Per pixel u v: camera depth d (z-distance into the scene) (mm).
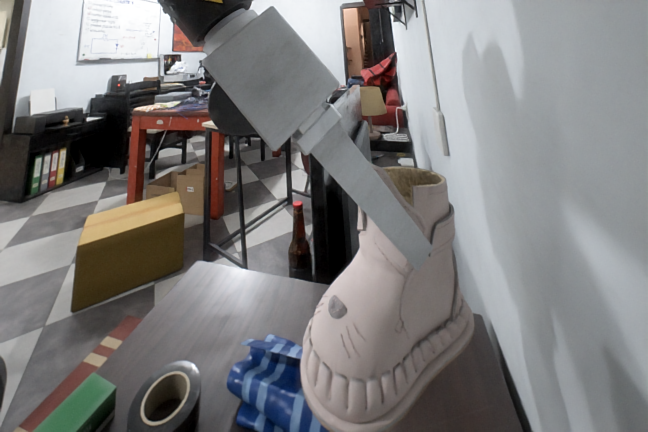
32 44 2850
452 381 264
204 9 199
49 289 1410
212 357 296
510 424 232
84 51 3317
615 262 116
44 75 2919
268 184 2453
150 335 324
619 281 115
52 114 2629
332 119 173
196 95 2720
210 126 1640
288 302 358
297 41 176
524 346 231
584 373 148
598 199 122
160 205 1633
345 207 544
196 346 309
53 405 919
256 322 333
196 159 3177
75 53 3231
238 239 1724
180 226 1530
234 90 161
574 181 138
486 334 305
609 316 124
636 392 113
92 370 1019
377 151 1726
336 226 547
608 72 108
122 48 3795
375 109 1797
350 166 174
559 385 178
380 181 176
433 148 700
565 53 134
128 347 311
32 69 2827
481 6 241
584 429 154
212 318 341
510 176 219
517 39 181
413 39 905
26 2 2837
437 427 232
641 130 97
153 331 328
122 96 3214
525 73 176
